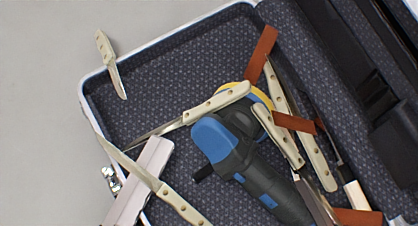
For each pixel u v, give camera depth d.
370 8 0.674
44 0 0.987
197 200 0.881
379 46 0.697
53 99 0.934
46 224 0.875
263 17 0.902
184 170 0.894
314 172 0.892
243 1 0.916
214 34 0.960
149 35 0.965
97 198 0.887
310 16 0.825
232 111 0.825
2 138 0.915
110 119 0.918
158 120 0.918
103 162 0.903
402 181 0.759
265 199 0.809
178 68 0.943
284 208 0.807
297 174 0.887
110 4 0.983
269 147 0.904
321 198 0.840
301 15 0.857
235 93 0.819
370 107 0.777
